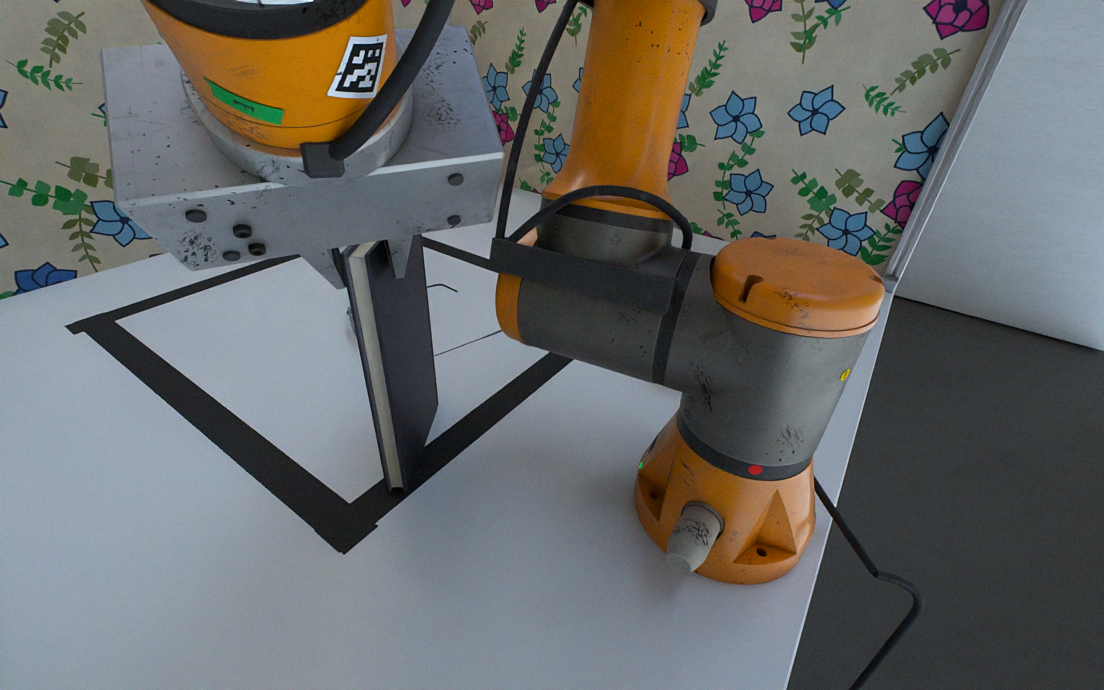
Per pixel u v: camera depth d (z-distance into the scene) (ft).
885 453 5.146
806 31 2.233
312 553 1.146
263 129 0.492
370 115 0.490
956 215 7.204
